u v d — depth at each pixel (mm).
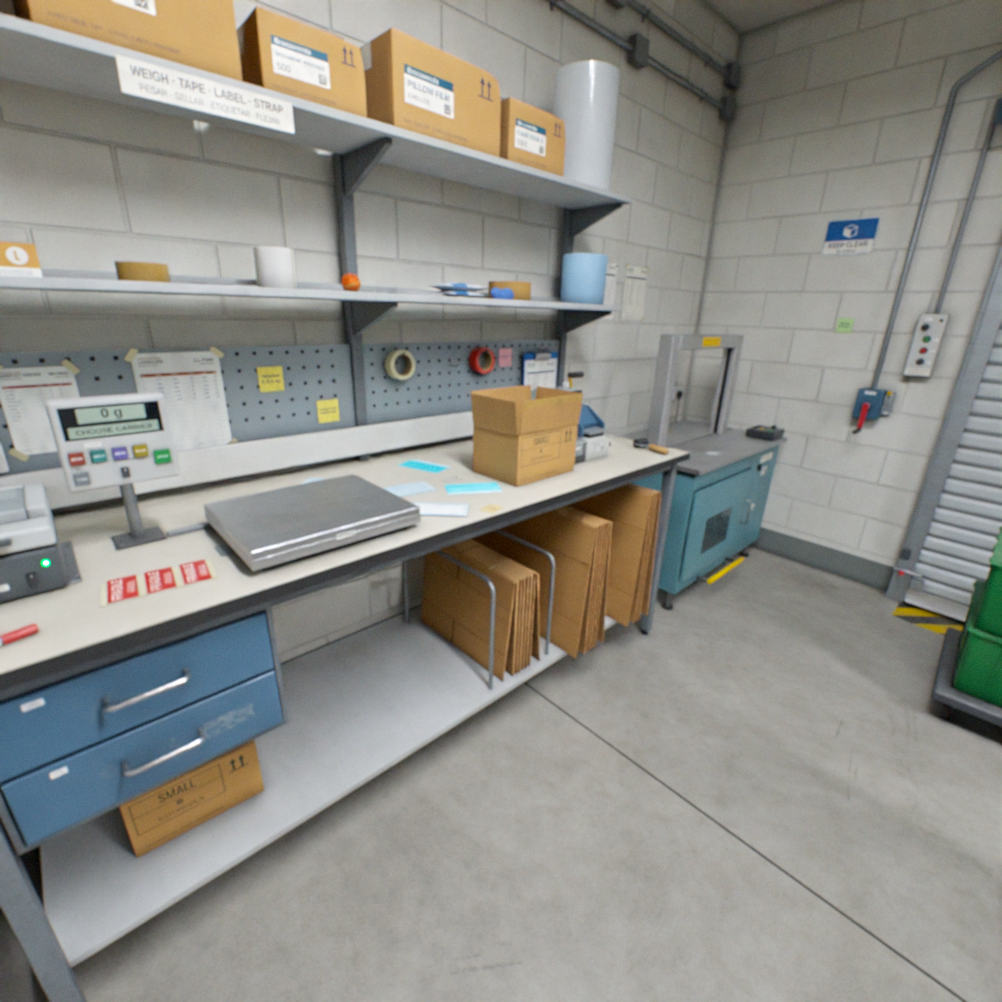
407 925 1257
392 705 1710
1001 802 1622
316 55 1185
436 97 1404
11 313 1188
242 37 1165
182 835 1264
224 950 1194
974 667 1842
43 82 1056
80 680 862
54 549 957
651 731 1878
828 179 2690
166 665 953
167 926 1236
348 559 1141
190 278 1347
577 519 1874
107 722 909
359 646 2005
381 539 1245
